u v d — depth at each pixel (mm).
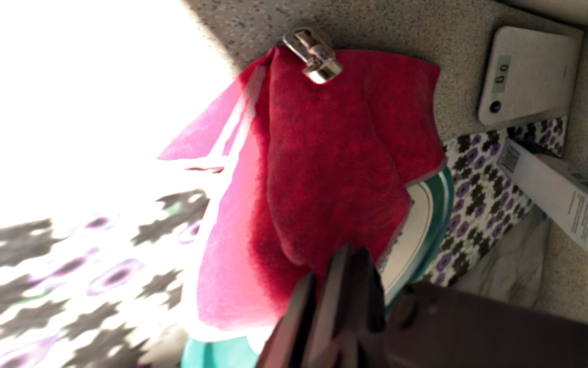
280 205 73
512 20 280
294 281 71
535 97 281
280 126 94
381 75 142
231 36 124
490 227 254
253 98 116
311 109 97
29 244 89
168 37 111
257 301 67
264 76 120
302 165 81
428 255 111
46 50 91
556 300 296
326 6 153
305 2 146
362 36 168
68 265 94
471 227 236
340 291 58
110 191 100
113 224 100
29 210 89
